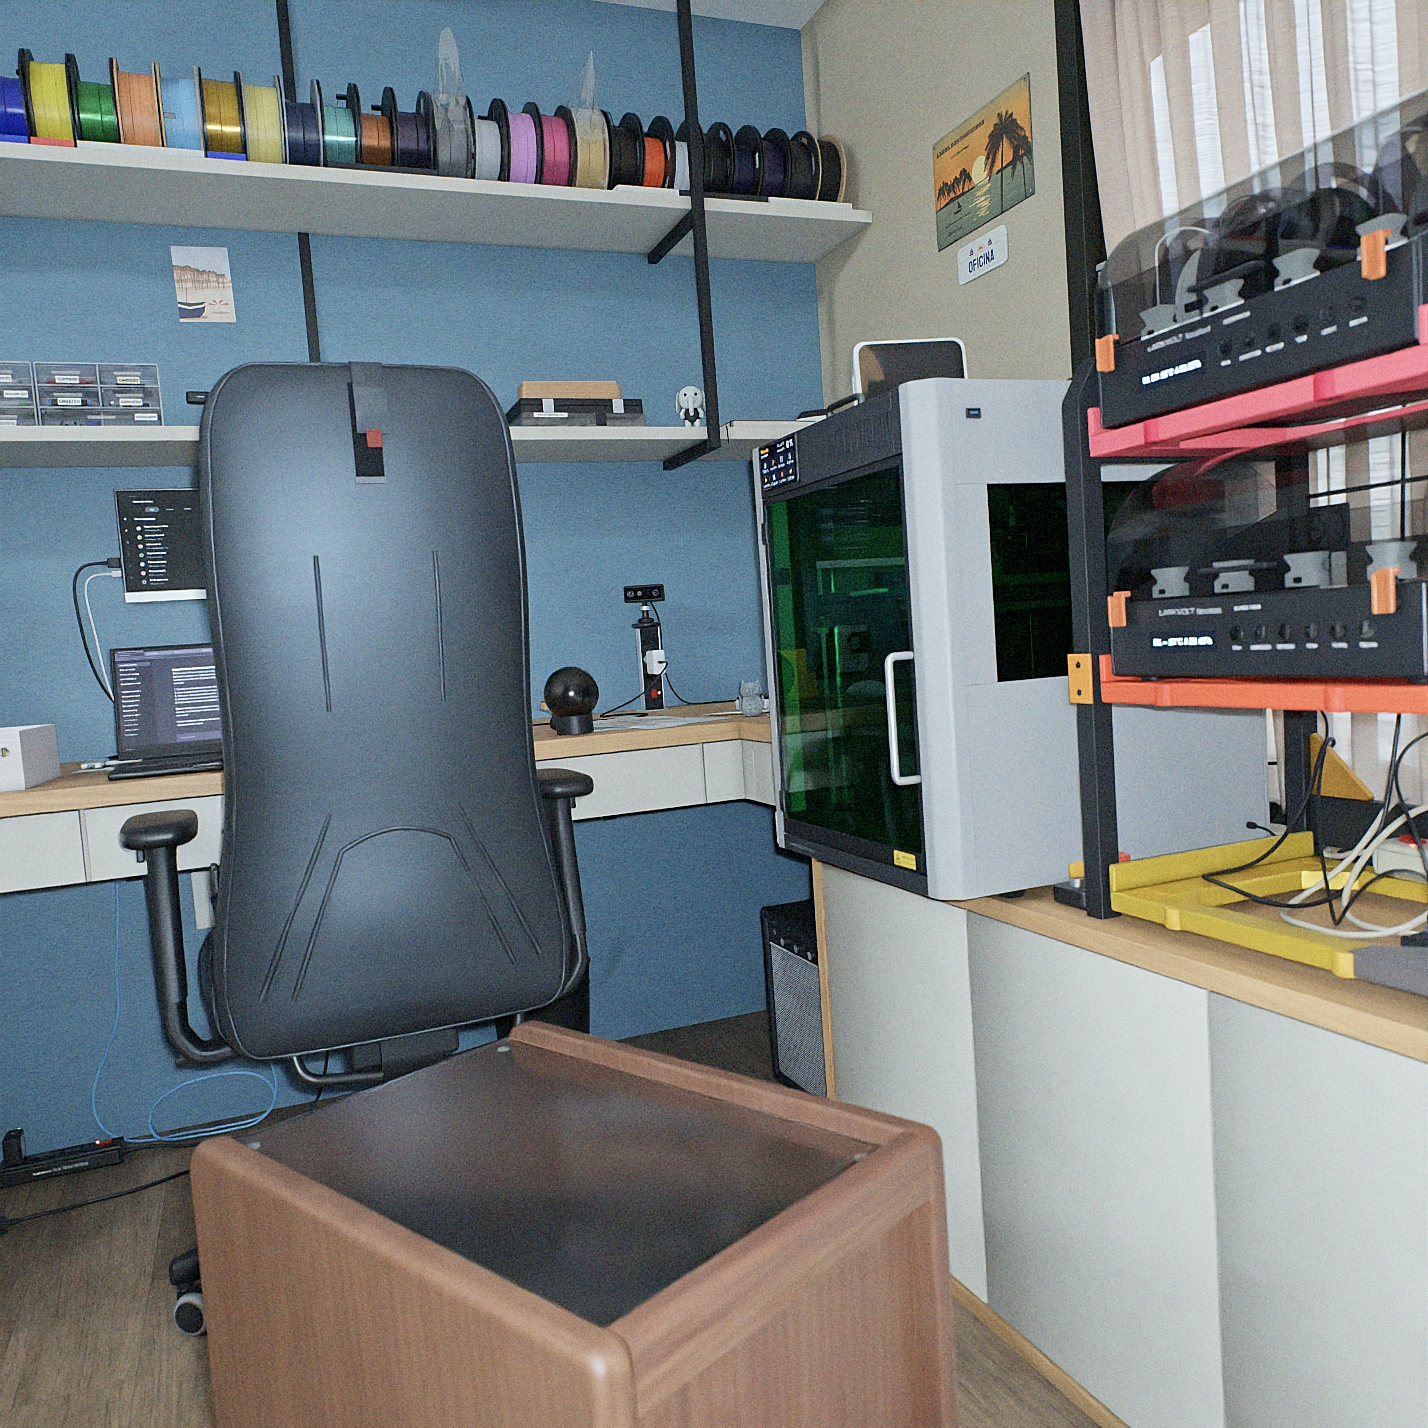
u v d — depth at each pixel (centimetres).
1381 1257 97.5
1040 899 142.4
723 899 285.9
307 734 144.1
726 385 280.8
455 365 256.7
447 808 152.7
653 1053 105.7
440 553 146.1
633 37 268.8
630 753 208.0
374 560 142.7
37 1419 149.3
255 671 141.0
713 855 284.4
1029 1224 144.2
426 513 144.7
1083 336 200.0
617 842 275.1
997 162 218.3
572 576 268.5
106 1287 180.5
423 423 144.0
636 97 269.7
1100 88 179.2
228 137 216.4
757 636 286.5
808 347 288.6
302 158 225.8
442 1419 71.6
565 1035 112.3
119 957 236.4
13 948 229.4
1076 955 130.9
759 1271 70.4
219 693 141.8
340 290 247.2
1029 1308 145.8
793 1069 235.3
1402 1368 96.6
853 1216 77.6
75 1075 234.3
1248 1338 112.2
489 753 154.5
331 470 139.8
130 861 178.6
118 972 236.5
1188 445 124.4
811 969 223.1
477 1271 70.5
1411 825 111.8
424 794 151.0
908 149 246.0
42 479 228.0
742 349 282.0
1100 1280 132.3
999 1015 146.0
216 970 147.4
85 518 231.1
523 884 159.5
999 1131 148.4
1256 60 157.1
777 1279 71.7
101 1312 173.5
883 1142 87.5
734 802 286.0
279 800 145.2
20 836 172.9
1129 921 129.6
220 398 136.4
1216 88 158.0
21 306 225.6
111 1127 237.1
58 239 227.4
